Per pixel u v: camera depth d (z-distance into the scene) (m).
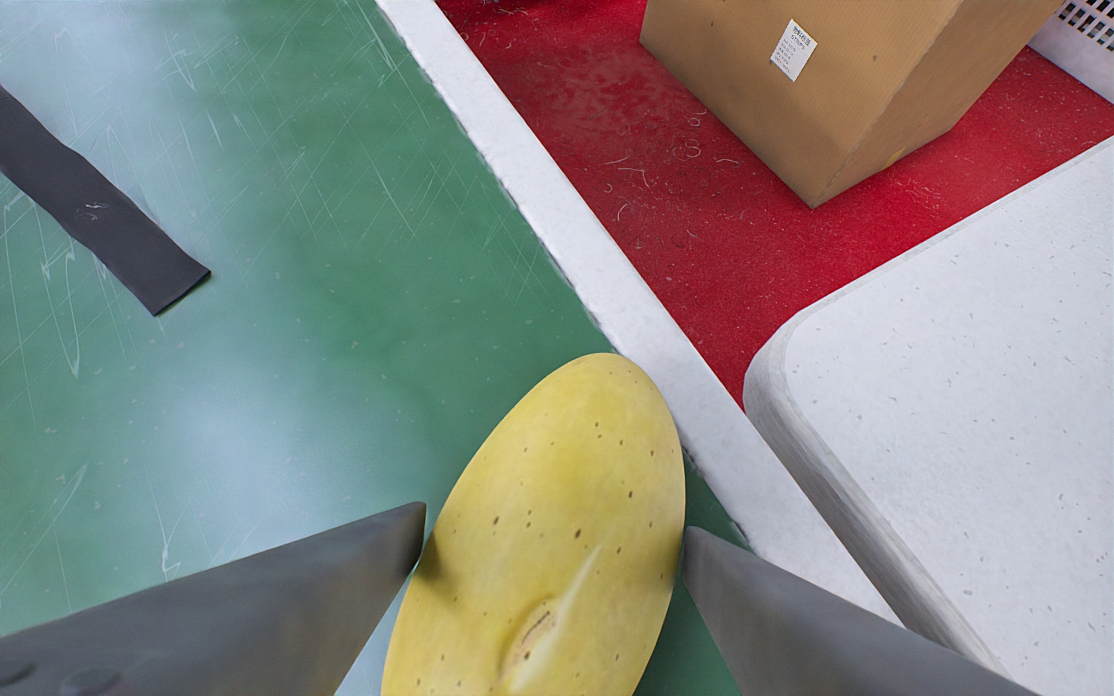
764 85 1.216
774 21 1.122
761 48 1.178
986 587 0.201
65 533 0.182
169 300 0.219
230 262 0.230
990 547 0.208
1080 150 1.408
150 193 0.243
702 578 0.139
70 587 0.175
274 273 0.229
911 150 1.351
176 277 0.223
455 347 0.220
